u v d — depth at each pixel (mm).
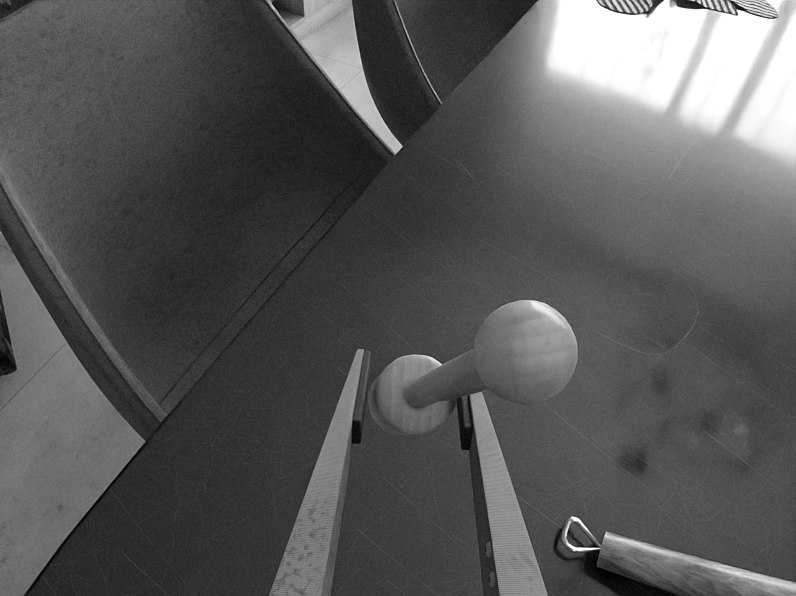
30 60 472
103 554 303
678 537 323
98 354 506
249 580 301
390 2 824
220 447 346
